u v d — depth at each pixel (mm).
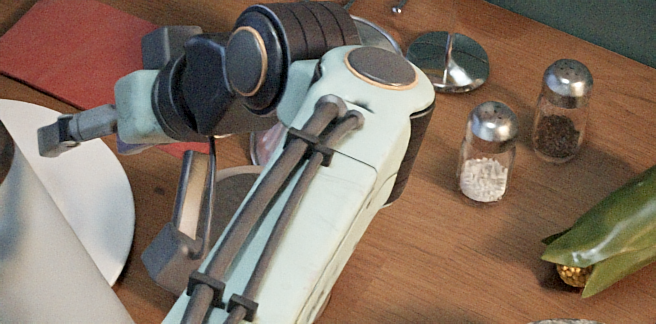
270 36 601
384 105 561
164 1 1189
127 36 1148
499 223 1046
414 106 568
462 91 1127
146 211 1044
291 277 489
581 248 979
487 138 997
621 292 1008
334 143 535
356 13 1185
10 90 1120
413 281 1010
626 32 1155
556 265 1005
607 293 1007
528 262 1023
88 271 821
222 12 1182
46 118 1073
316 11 616
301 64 594
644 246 977
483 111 1001
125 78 705
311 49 604
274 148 1059
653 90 1140
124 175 1038
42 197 782
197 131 682
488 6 1197
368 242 1031
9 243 761
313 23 609
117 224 1010
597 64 1156
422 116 572
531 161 1085
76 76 1119
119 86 709
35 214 772
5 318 792
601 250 975
